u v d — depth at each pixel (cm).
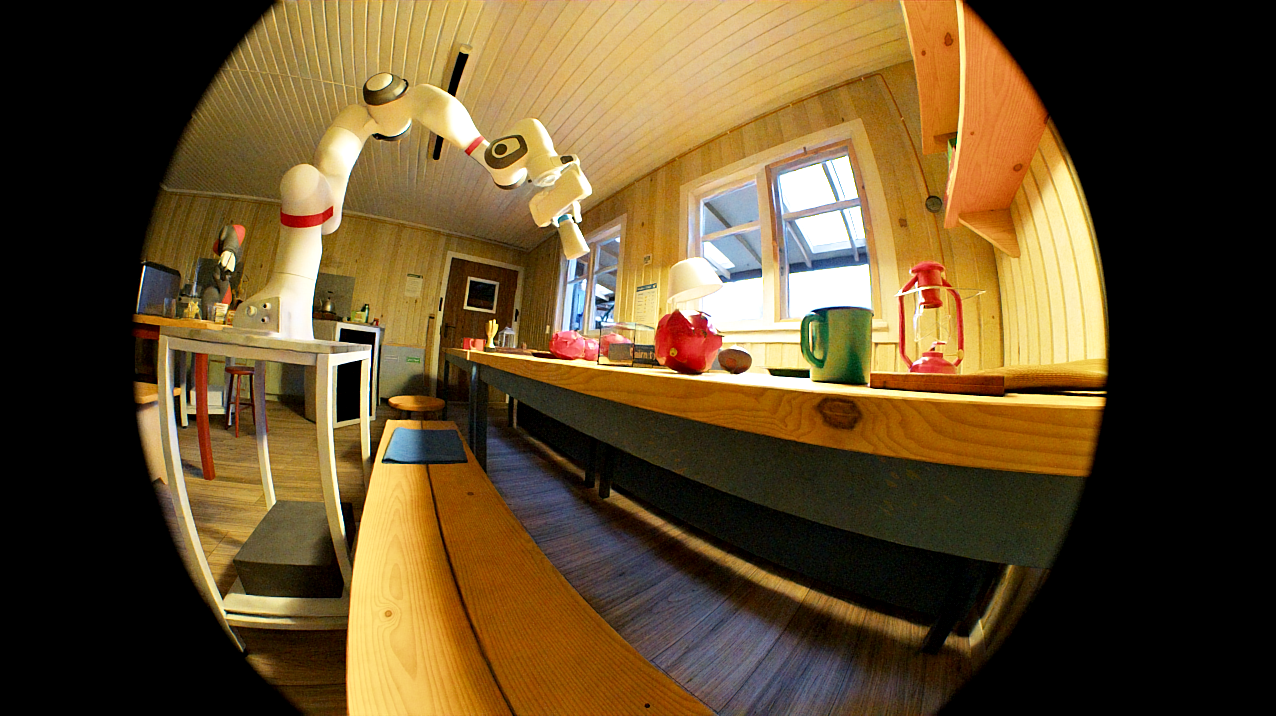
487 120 154.7
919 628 34.3
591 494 144.8
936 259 69.9
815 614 54.3
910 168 74.2
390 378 265.7
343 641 29.5
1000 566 25.6
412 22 70.8
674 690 15.4
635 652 20.3
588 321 270.7
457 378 352.4
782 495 19.2
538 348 342.9
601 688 15.7
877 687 24.1
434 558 29.9
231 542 32.4
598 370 34.0
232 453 71.8
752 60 98.8
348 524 50.7
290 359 30.3
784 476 19.4
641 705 13.9
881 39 59.4
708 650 48.6
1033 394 10.2
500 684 14.8
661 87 128.4
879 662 30.4
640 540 103.8
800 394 16.3
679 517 114.5
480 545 35.7
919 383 15.3
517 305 406.1
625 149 190.1
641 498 144.0
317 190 37.0
